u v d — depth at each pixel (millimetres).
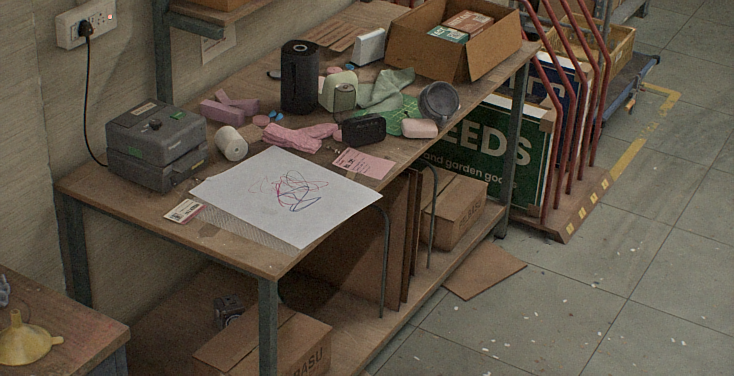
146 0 2953
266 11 3502
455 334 3625
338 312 3440
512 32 3610
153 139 2728
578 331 3668
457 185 3889
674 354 3584
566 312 3755
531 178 4113
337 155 3014
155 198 2781
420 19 3642
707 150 4804
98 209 2804
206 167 2925
